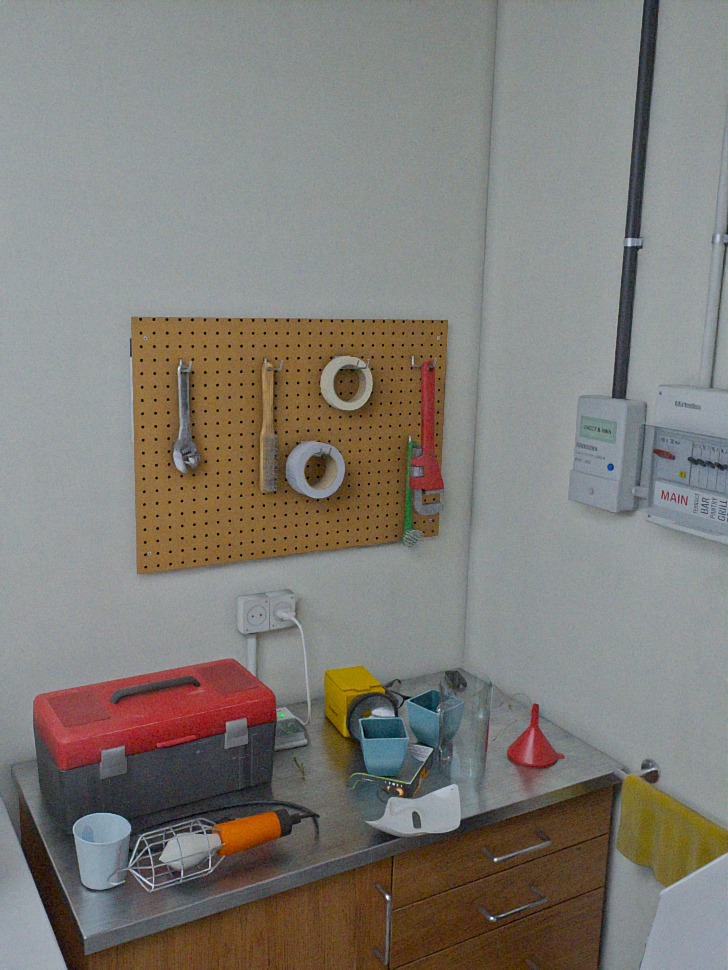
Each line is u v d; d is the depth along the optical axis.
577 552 1.957
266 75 1.810
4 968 1.266
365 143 1.942
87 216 1.693
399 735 1.840
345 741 1.929
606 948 1.975
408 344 2.061
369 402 2.039
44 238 1.664
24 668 1.791
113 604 1.856
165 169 1.747
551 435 1.998
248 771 1.731
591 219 1.848
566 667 2.015
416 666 2.272
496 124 2.074
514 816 1.750
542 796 1.749
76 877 1.464
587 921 1.915
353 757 1.864
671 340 1.700
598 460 1.800
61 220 1.672
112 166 1.699
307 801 1.699
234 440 1.896
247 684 1.755
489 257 2.132
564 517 1.983
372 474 2.078
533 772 1.824
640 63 1.678
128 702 1.670
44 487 1.746
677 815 1.665
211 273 1.829
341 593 2.122
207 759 1.678
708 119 1.594
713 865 1.400
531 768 1.839
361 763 1.841
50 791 1.632
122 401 1.789
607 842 1.900
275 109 1.832
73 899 1.411
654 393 1.744
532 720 1.870
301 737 1.904
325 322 1.949
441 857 1.676
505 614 2.184
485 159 2.097
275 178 1.858
